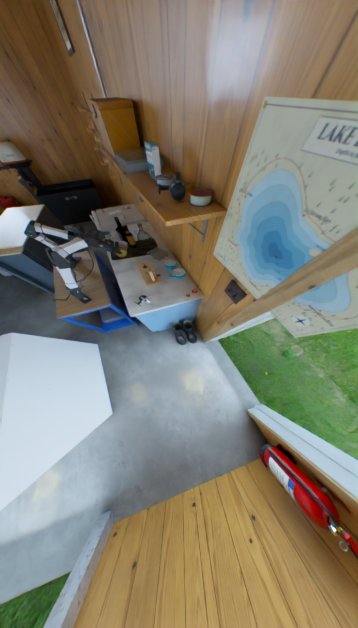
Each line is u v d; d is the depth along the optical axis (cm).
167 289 103.6
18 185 278.8
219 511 87.6
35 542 97.2
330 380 141.7
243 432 123.7
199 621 54.2
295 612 50.3
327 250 26.0
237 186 38.2
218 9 25.8
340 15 16.5
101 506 104.6
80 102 211.2
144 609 60.7
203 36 29.9
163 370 151.9
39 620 82.2
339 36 17.1
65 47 143.2
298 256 32.2
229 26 25.5
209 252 67.2
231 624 51.7
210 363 154.1
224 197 44.1
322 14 17.4
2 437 58.3
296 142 24.3
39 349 93.1
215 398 137.3
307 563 59.4
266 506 82.7
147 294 101.7
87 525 100.3
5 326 185.4
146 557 77.0
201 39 30.4
